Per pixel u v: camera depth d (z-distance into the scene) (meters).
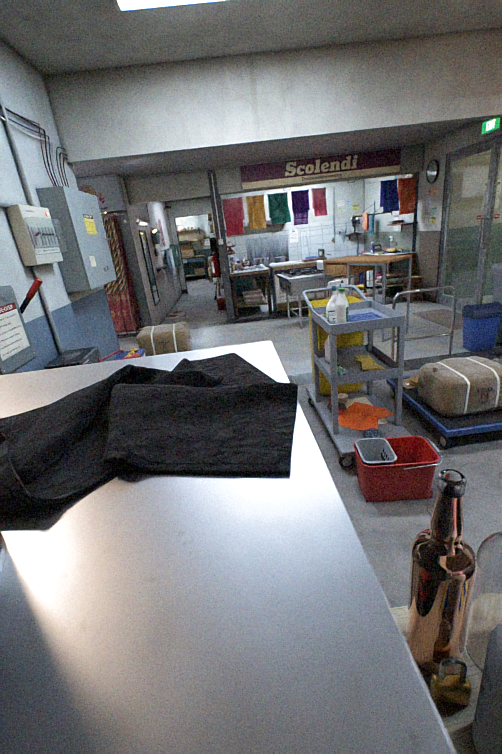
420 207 6.225
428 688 0.495
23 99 2.181
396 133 4.875
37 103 2.355
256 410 0.441
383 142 5.369
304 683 0.177
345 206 8.607
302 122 2.704
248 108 2.646
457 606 0.450
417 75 2.654
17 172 2.009
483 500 1.943
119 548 0.270
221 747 0.158
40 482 0.353
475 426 2.304
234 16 2.071
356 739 0.156
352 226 8.770
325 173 5.883
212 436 0.397
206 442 0.388
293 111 2.674
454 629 0.467
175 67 2.526
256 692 0.176
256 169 5.785
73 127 2.605
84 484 0.342
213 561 0.249
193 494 0.317
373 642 0.191
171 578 0.241
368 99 2.684
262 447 0.367
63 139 2.626
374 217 8.151
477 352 3.899
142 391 0.468
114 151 2.677
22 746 0.166
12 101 2.054
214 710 0.171
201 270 13.524
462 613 0.458
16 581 0.252
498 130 4.322
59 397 0.568
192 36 2.224
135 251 5.888
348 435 2.379
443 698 0.470
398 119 2.746
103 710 0.176
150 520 0.293
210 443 0.385
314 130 2.729
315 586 0.224
